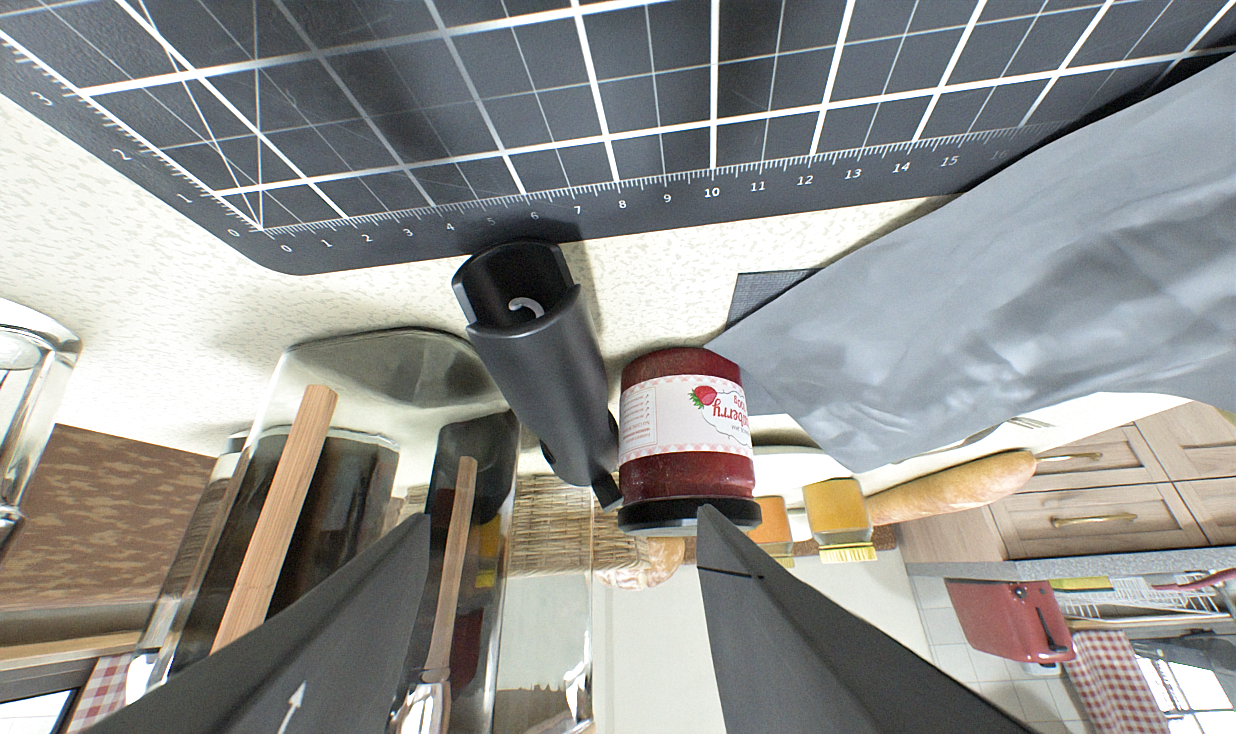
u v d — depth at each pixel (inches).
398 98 3.42
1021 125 4.00
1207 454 40.55
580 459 7.14
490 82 3.36
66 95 3.24
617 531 15.67
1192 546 37.31
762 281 6.10
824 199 4.68
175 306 5.84
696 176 4.29
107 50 3.00
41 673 23.60
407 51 3.12
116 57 3.04
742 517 6.48
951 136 4.06
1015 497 40.64
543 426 5.88
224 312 6.03
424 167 4.00
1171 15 3.23
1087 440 42.31
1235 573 35.85
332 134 3.65
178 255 4.98
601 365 5.87
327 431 5.68
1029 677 50.64
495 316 5.41
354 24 2.95
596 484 8.18
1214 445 41.11
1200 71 3.64
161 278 5.32
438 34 3.04
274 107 3.42
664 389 7.30
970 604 46.60
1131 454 41.55
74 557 23.13
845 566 58.40
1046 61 3.48
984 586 44.40
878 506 27.84
